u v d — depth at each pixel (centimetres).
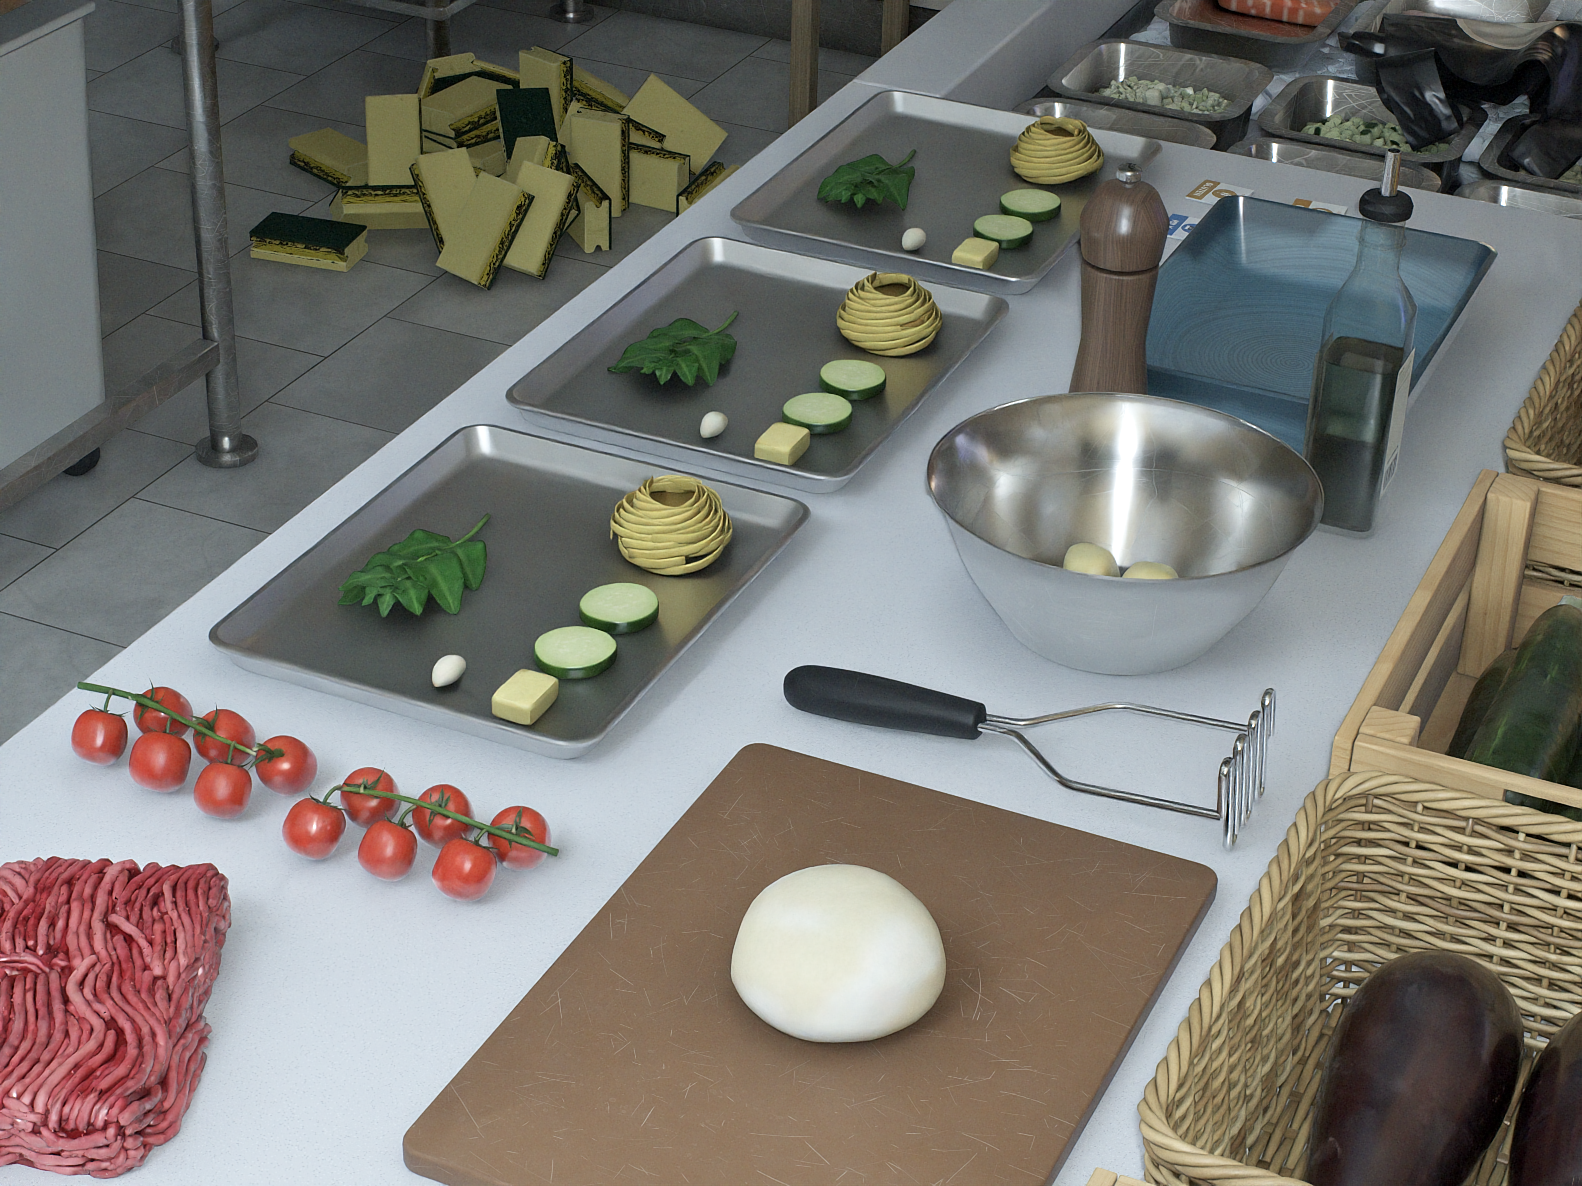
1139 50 266.6
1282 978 130.4
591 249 438.0
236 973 139.4
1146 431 174.3
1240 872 149.0
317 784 153.2
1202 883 145.8
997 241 213.9
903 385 194.7
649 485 174.0
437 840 146.9
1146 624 159.0
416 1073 133.6
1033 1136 129.2
